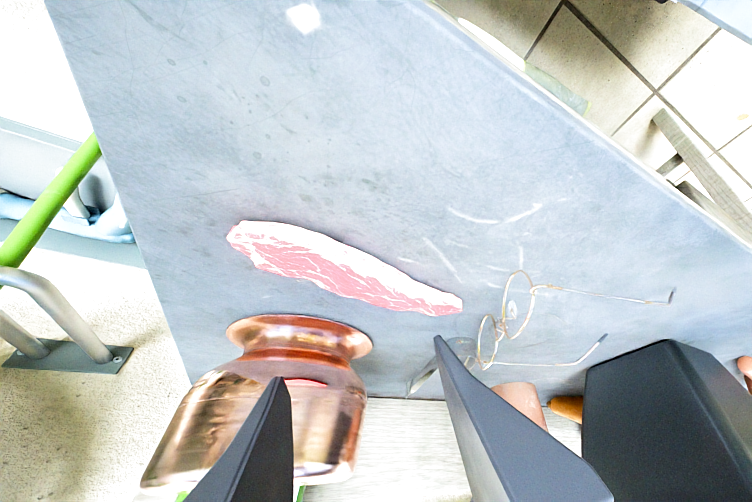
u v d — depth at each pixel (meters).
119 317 0.410
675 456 0.279
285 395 0.104
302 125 0.118
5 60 0.492
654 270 0.226
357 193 0.147
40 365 0.349
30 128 0.328
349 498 0.381
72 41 0.092
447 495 0.518
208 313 0.226
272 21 0.092
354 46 0.098
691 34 0.824
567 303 0.259
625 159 0.145
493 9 0.747
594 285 0.238
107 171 0.377
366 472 0.405
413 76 0.107
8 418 0.323
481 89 0.112
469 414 0.088
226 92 0.106
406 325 0.269
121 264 0.436
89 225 0.406
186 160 0.126
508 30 0.784
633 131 1.048
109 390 0.372
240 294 0.209
